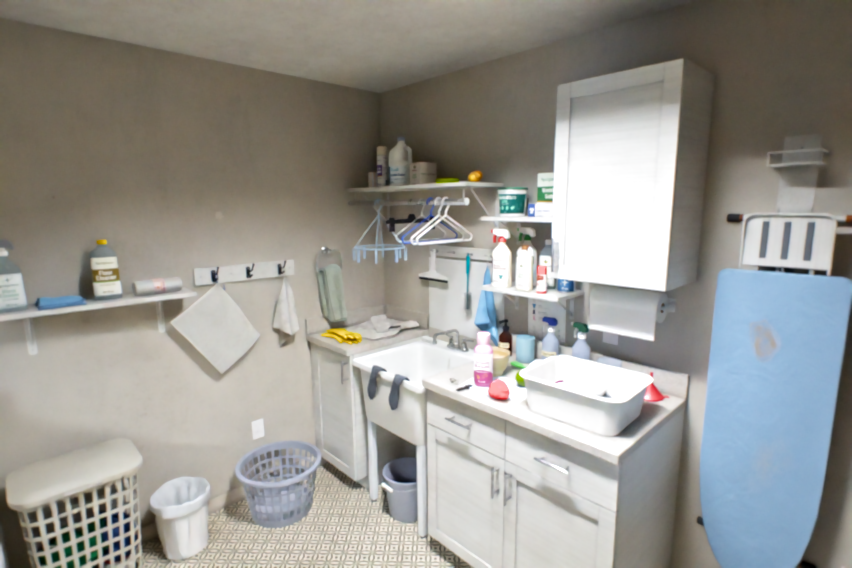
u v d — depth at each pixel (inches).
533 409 70.04
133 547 79.27
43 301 77.02
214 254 97.20
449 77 103.06
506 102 93.04
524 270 85.10
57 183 78.28
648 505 68.66
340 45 84.95
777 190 63.22
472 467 79.16
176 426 96.04
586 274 71.29
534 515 70.64
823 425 59.77
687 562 78.27
